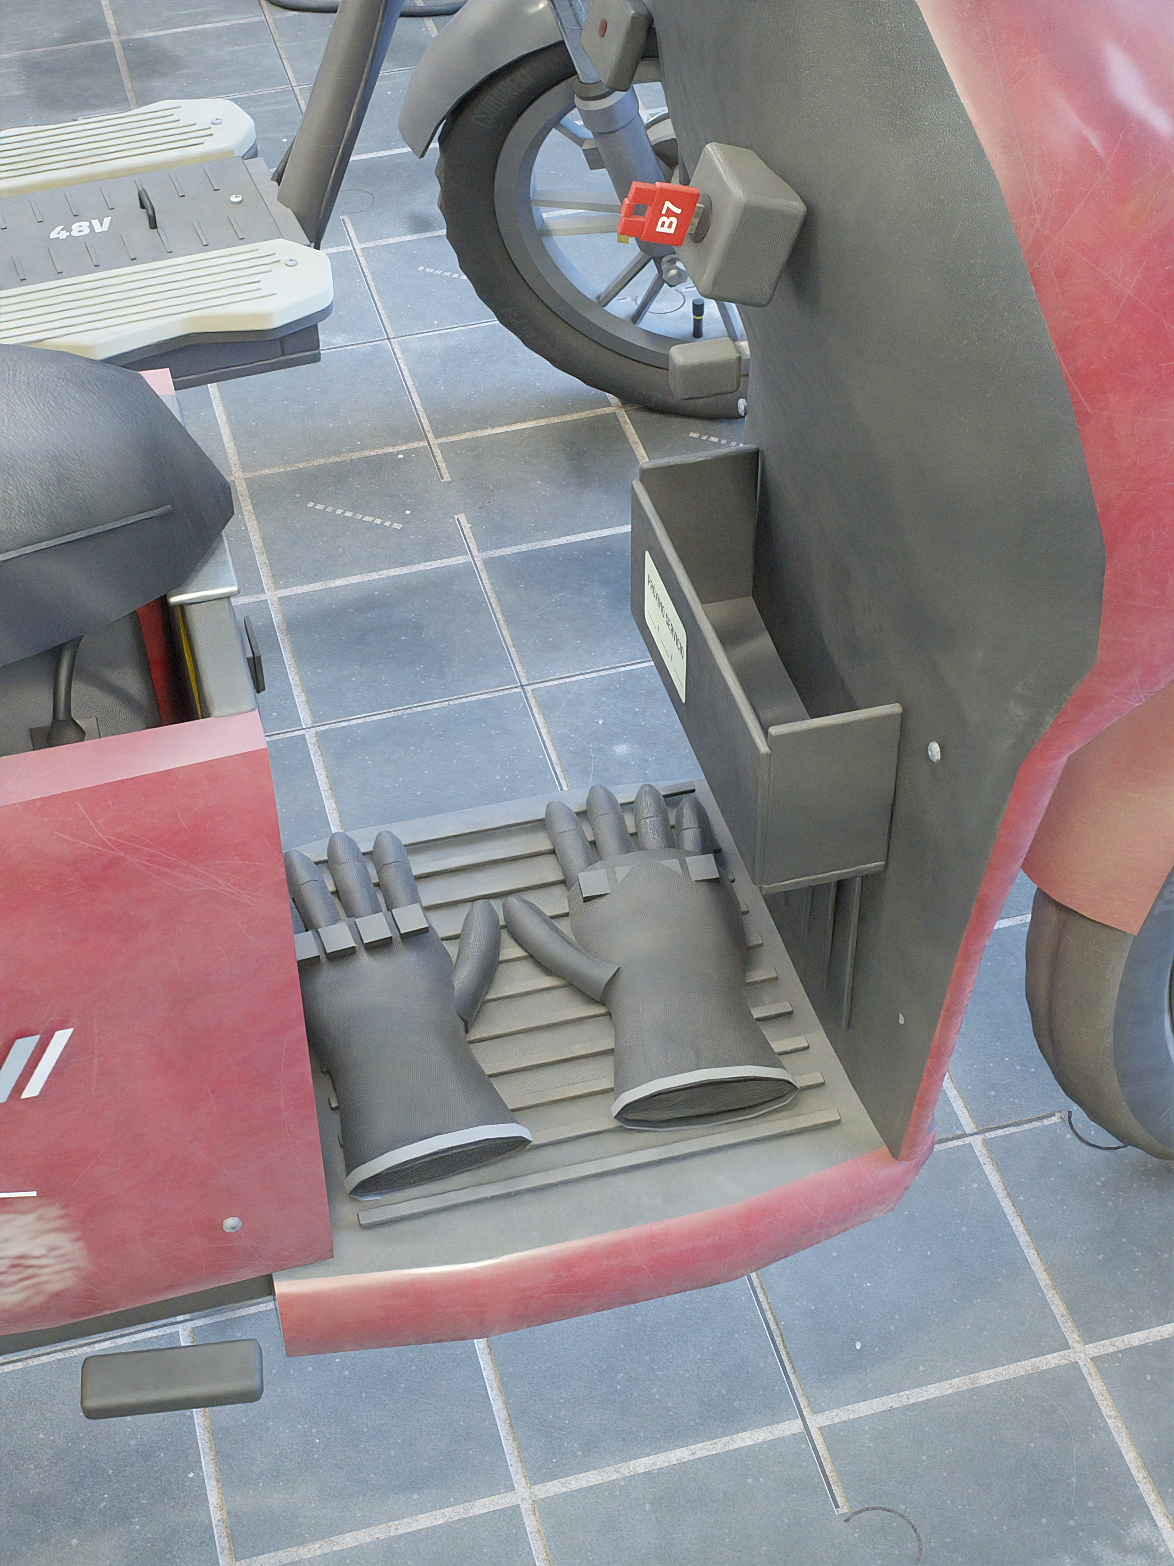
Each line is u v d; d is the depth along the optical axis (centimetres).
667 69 100.7
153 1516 136.2
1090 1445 137.8
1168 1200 149.9
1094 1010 132.9
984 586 96.7
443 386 215.8
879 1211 124.7
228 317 171.2
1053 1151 152.9
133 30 267.1
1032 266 86.7
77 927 96.7
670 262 191.1
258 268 175.0
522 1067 124.8
